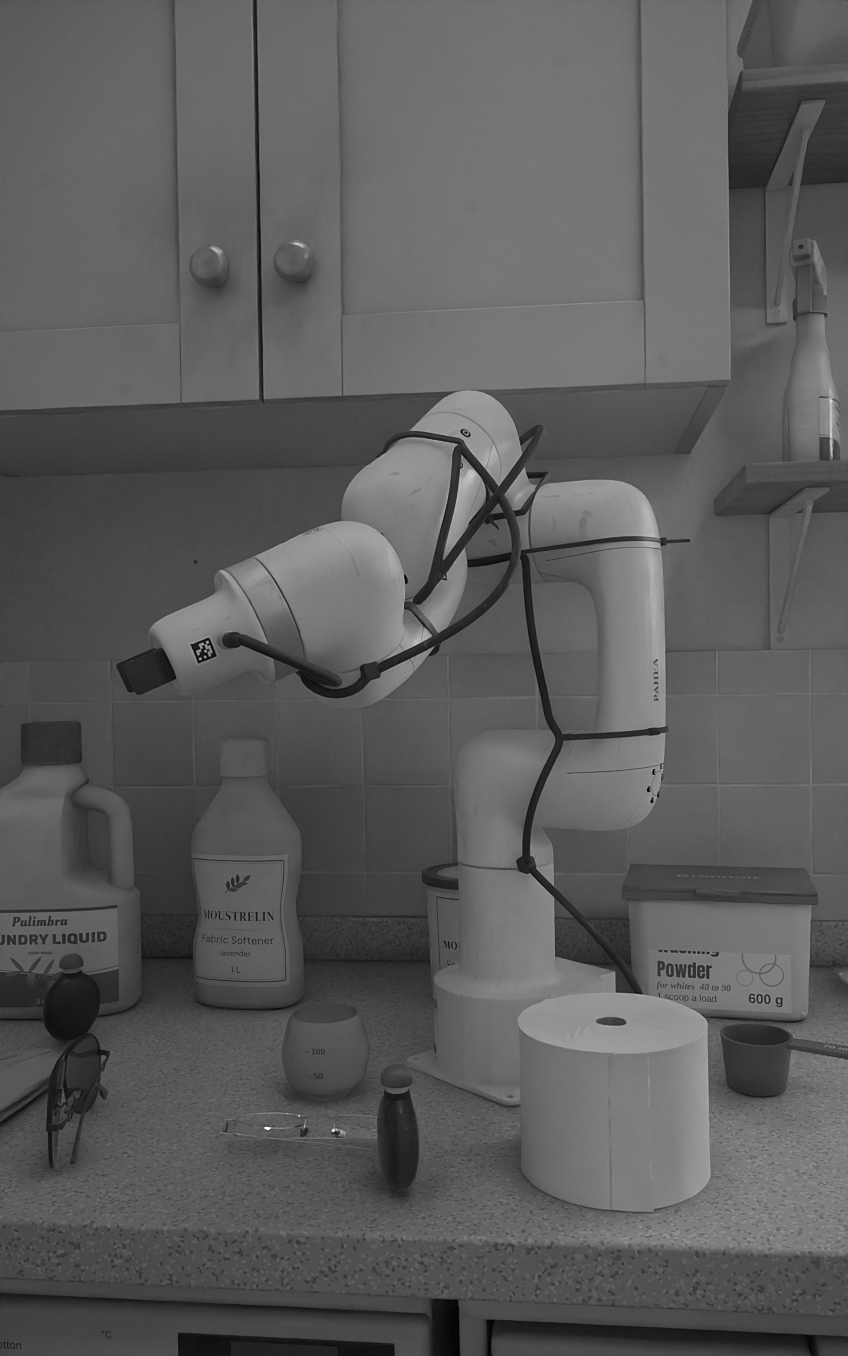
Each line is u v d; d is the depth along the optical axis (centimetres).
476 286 95.1
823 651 122.3
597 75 93.7
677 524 124.4
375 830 127.9
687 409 102.1
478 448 81.8
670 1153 69.0
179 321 97.9
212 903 110.7
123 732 130.9
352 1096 87.4
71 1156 74.8
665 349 92.7
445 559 75.0
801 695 122.6
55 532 132.2
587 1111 68.8
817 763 122.5
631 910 106.8
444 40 95.1
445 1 95.0
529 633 86.6
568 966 96.3
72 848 110.0
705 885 105.6
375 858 127.9
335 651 70.4
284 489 129.1
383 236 95.9
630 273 93.7
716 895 102.7
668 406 100.8
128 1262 67.7
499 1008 87.2
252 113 96.1
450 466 78.7
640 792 84.9
